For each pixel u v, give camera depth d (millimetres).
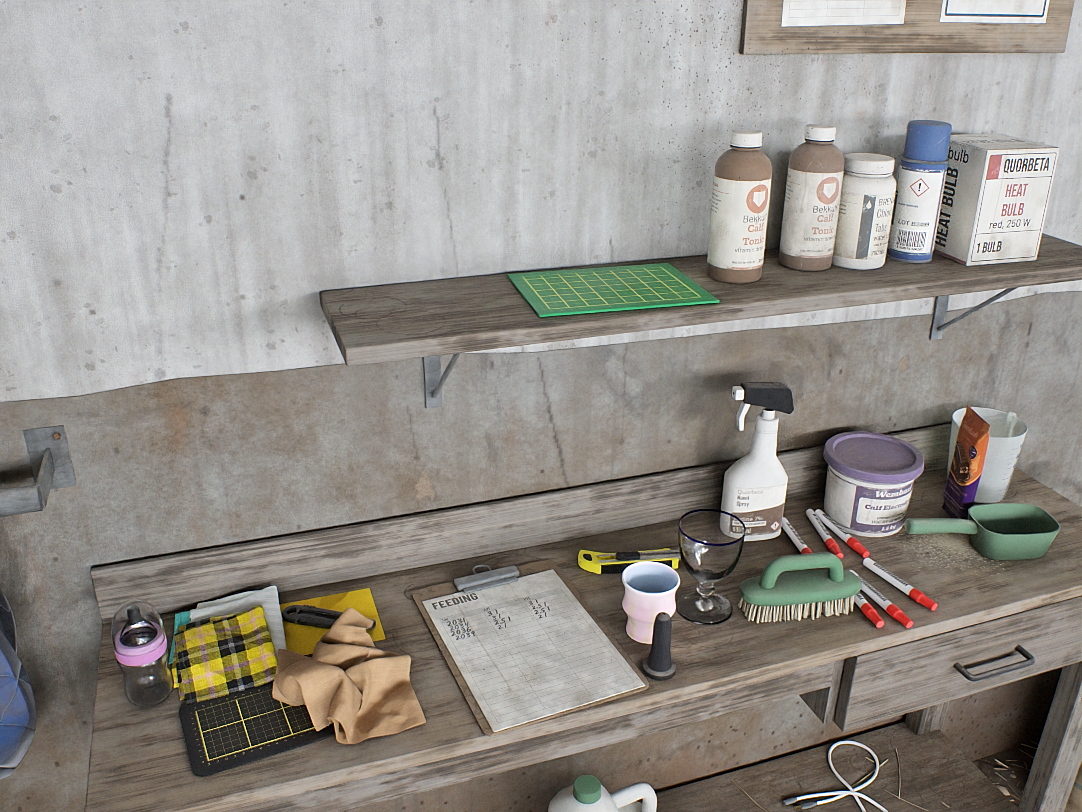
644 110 1323
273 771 1091
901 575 1454
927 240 1393
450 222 1296
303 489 1379
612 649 1288
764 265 1387
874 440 1610
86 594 1332
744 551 1515
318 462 1370
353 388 1343
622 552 1474
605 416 1499
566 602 1384
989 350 1717
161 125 1130
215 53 1119
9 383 1188
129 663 1147
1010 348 1733
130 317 1206
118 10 1067
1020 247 1407
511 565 1479
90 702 1401
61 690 1378
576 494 1513
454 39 1202
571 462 1513
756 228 1272
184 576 1347
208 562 1350
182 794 1058
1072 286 1727
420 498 1449
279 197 1209
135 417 1257
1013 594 1407
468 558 1496
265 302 1256
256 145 1175
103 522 1299
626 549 1520
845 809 1833
